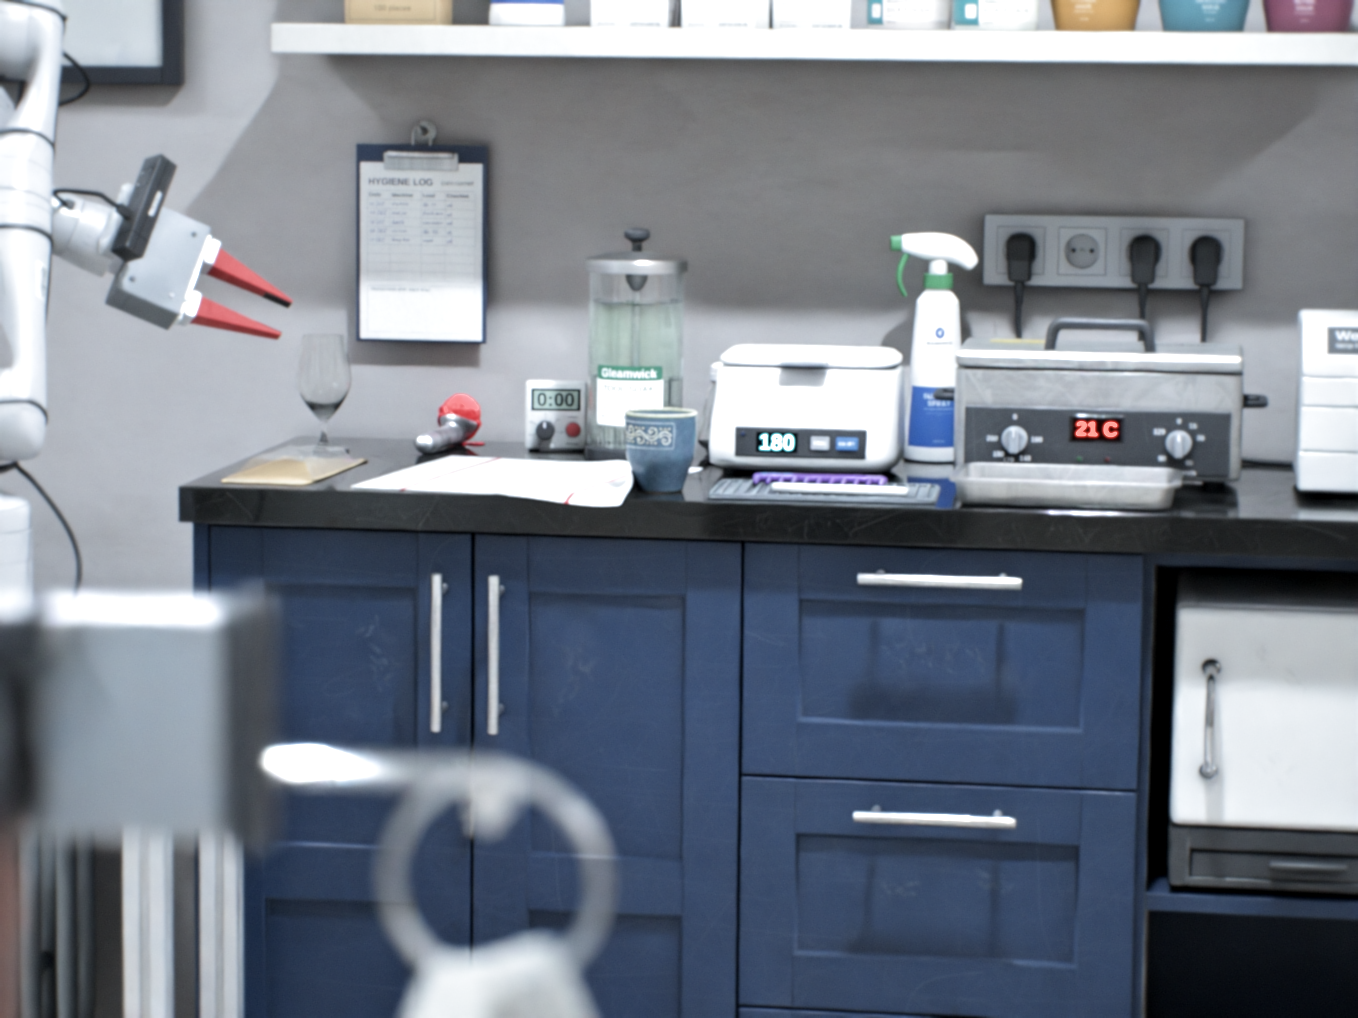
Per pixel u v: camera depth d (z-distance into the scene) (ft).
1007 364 12.531
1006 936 12.232
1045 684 12.100
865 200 13.599
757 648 12.209
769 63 13.586
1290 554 11.834
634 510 12.145
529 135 13.759
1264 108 13.334
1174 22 12.817
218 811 2.673
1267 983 13.682
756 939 12.341
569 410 13.530
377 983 12.590
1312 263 13.380
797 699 12.214
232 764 2.661
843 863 12.284
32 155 11.652
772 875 12.304
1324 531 11.807
